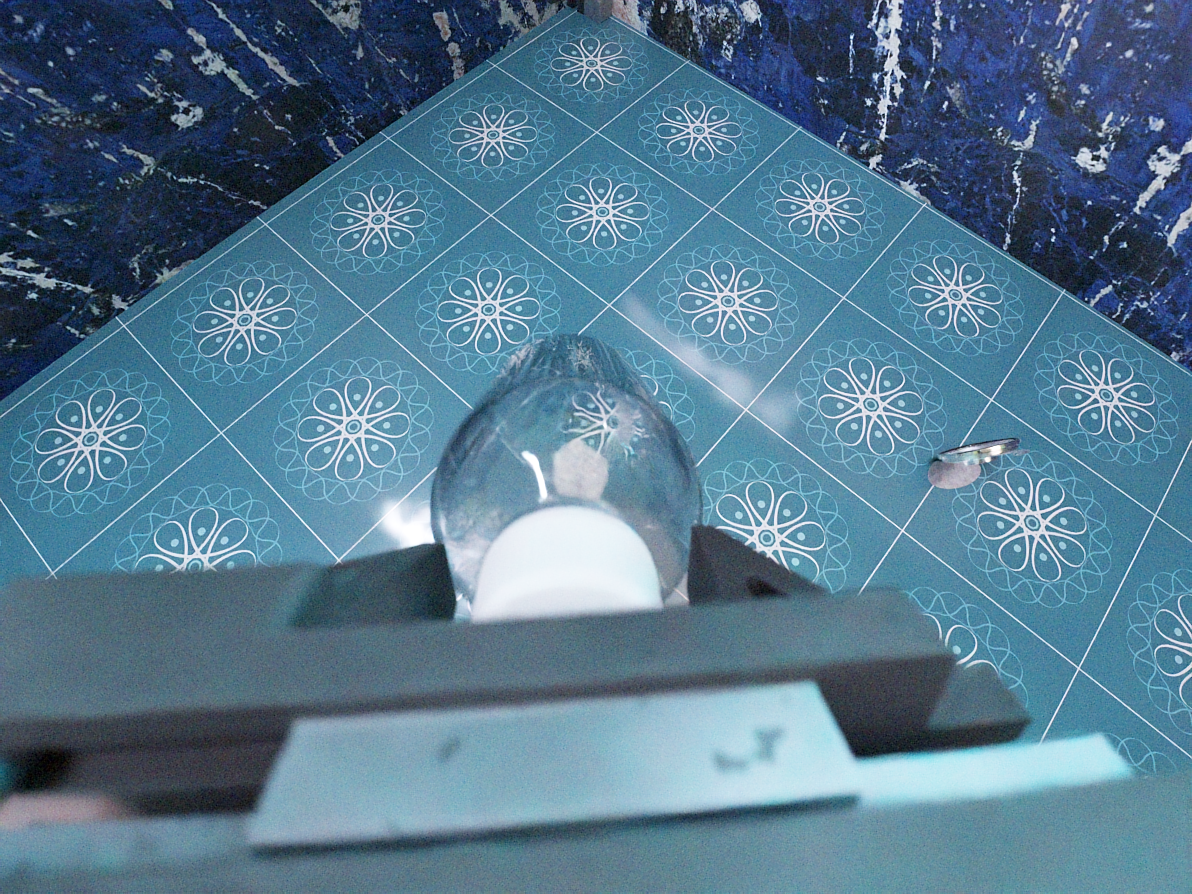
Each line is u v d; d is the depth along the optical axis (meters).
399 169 0.575
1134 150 0.421
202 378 0.484
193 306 0.510
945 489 0.460
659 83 0.630
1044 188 0.486
